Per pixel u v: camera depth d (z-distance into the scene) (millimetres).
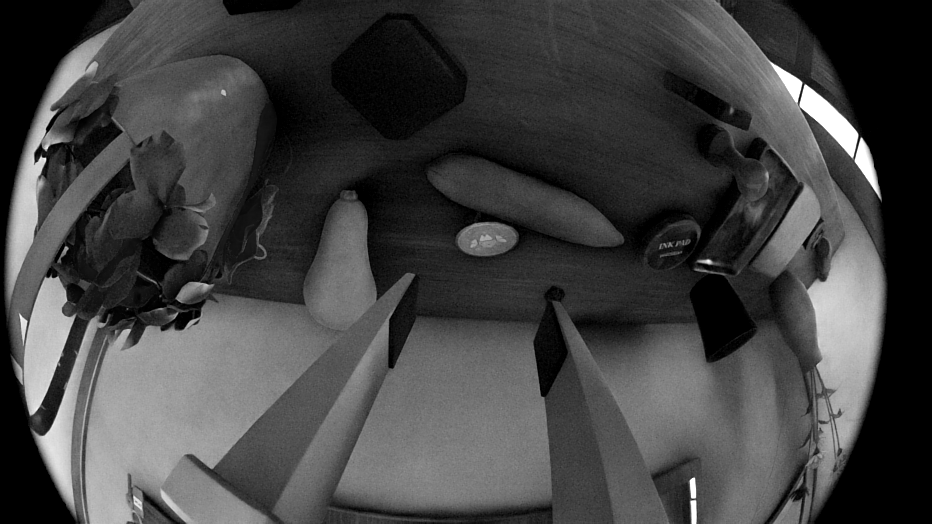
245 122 107
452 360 302
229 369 255
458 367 297
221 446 196
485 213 173
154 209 50
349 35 110
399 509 195
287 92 132
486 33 111
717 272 224
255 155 126
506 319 331
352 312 215
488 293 291
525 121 152
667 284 274
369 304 227
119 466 105
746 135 114
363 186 193
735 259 225
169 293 80
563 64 120
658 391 283
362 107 113
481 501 206
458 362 301
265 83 124
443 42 105
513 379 292
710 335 229
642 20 84
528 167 178
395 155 174
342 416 55
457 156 153
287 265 262
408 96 108
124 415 158
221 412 220
